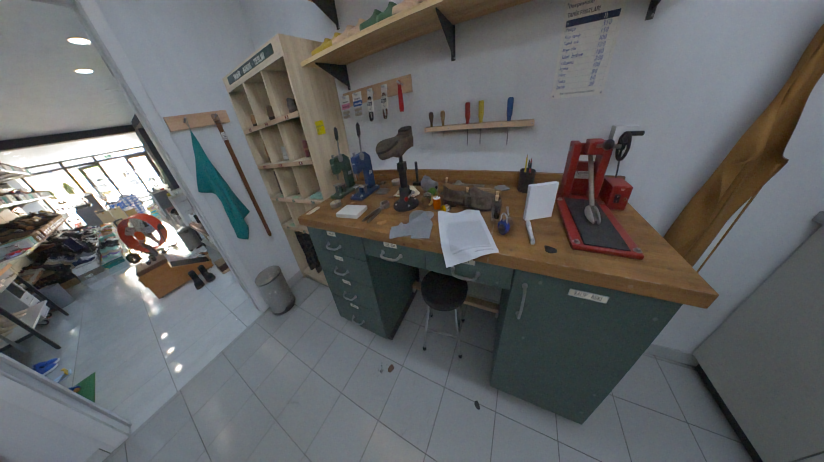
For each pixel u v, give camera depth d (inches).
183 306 85.61
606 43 27.08
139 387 55.80
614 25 25.89
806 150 22.05
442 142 47.04
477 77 37.52
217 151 56.43
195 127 50.64
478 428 39.60
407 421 42.57
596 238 23.70
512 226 30.23
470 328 58.55
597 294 22.57
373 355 56.31
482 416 41.13
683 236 29.35
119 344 71.59
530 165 37.93
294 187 68.79
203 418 47.13
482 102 37.26
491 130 40.74
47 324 89.85
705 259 30.02
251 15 55.48
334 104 53.68
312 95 47.17
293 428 43.79
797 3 18.44
